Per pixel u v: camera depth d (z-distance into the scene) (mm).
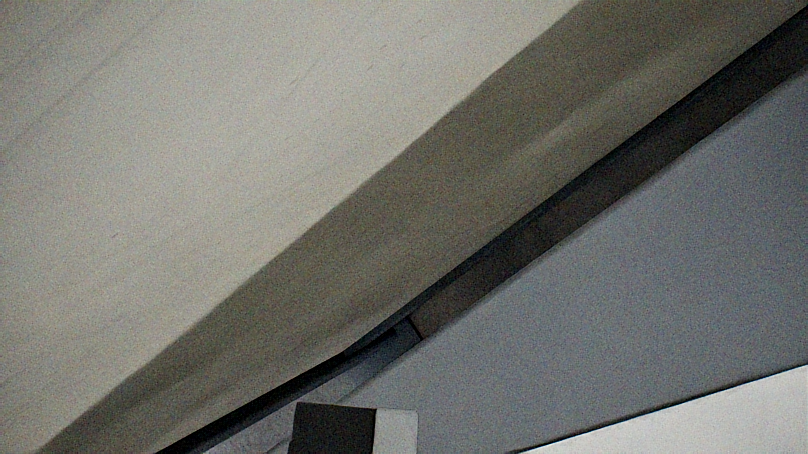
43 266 356
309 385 1218
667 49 732
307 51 327
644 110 956
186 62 281
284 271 616
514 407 453
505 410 455
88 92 262
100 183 321
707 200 403
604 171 1207
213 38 278
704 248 407
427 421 472
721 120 1143
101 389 601
